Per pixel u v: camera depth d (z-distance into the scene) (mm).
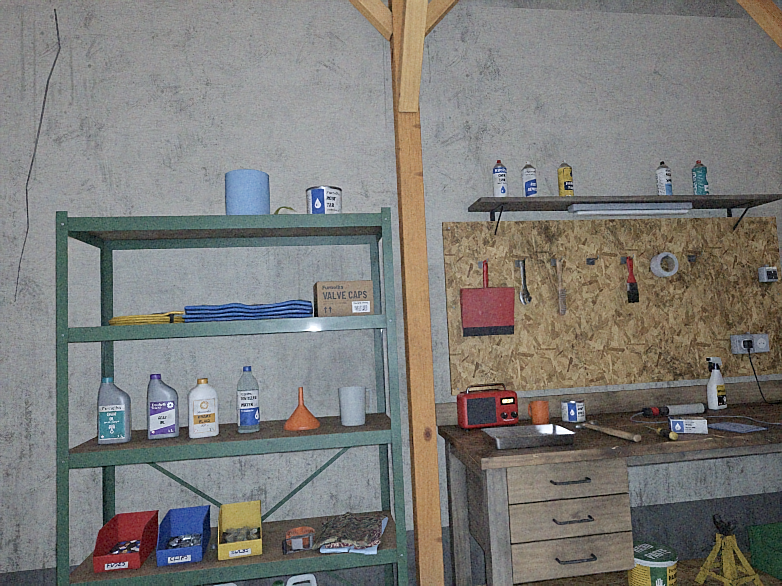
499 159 2564
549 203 2413
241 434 1979
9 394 2173
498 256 2502
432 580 2170
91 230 1841
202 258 2326
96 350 2235
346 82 2481
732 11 2821
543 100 2622
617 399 2530
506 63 2607
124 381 2242
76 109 2296
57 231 1822
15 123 2255
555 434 2077
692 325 2623
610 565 1849
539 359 2493
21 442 2167
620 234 2603
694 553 2558
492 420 2254
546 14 2659
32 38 2291
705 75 2767
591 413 2506
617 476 1878
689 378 2599
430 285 2467
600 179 2634
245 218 1921
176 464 2247
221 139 2377
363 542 1883
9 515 2140
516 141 2584
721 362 2538
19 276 2213
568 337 2523
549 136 2612
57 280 1810
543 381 2488
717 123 2756
